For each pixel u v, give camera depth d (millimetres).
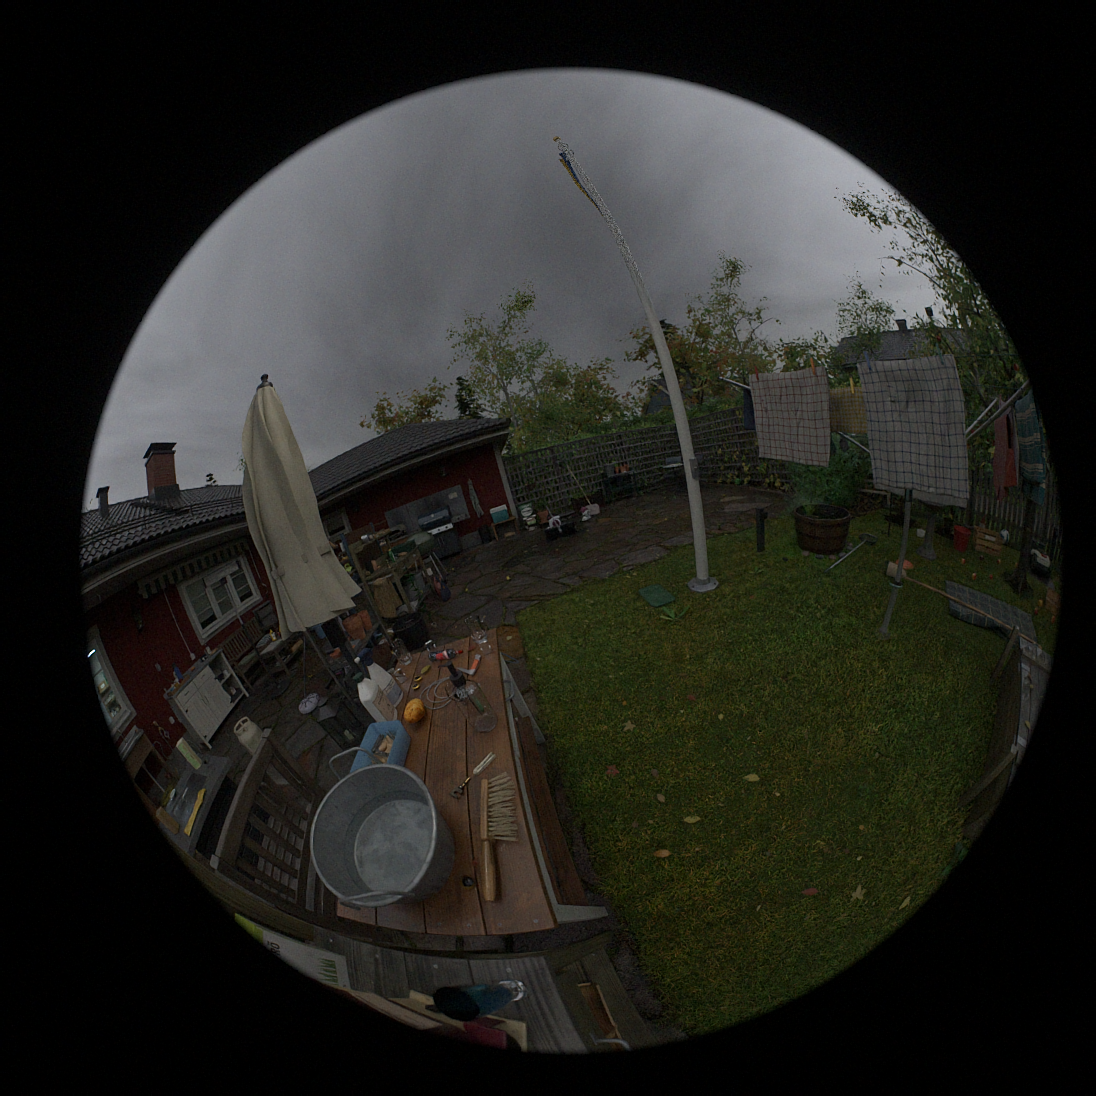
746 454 5977
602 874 628
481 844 344
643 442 7746
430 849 249
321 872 132
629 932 353
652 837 747
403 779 424
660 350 1792
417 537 4314
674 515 5080
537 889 250
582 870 661
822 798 560
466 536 7020
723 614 2039
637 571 3230
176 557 1102
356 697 1988
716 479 6990
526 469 6883
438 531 6132
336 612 1060
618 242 1384
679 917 367
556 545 5095
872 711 736
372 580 2842
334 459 6624
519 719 1283
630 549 3960
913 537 1735
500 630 2719
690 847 649
